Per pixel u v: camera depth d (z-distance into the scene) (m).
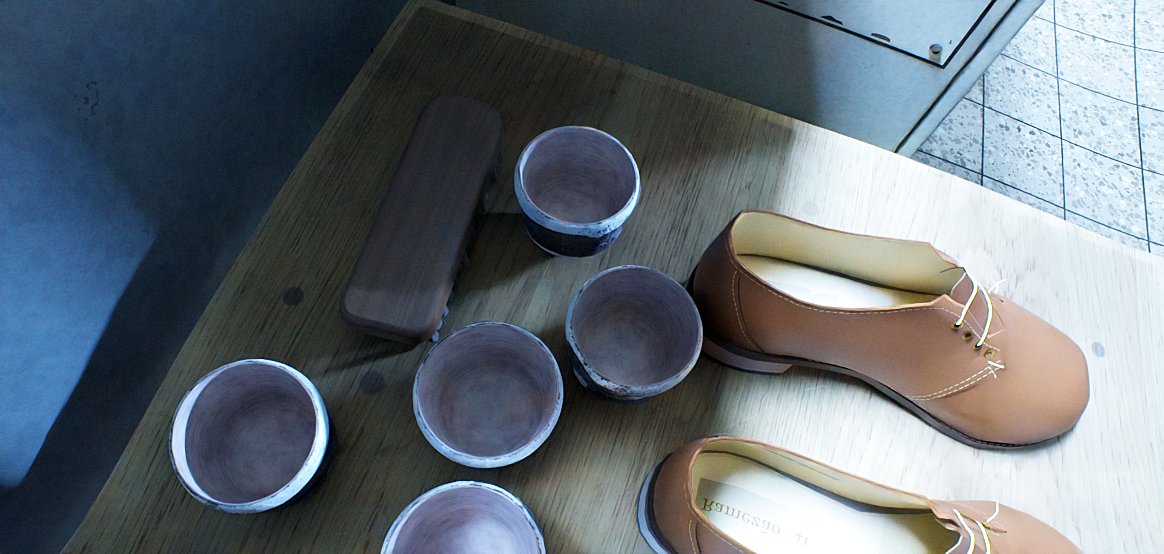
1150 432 0.427
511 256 0.431
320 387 0.382
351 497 0.359
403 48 0.495
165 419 0.364
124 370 0.391
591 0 0.559
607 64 0.509
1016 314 0.385
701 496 0.344
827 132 0.504
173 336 0.432
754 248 0.405
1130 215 1.627
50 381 0.332
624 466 0.382
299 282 0.408
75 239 0.319
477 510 0.345
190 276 0.430
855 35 0.504
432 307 0.363
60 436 0.352
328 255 0.418
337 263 0.416
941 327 0.340
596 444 0.386
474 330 0.343
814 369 0.420
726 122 0.498
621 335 0.405
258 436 0.357
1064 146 1.702
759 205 0.469
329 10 0.481
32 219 0.291
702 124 0.494
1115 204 1.637
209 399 0.324
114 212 0.341
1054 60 1.849
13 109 0.267
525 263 0.430
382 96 0.474
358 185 0.441
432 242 0.379
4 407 0.312
